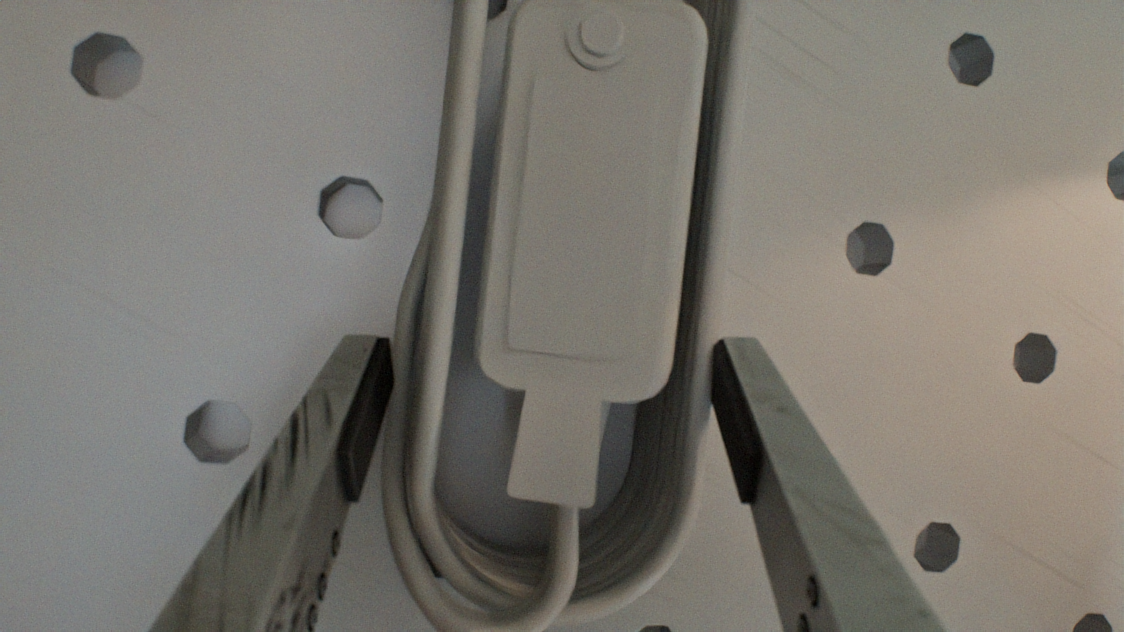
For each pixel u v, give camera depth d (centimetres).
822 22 18.0
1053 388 19.5
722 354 14.0
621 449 17.4
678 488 14.5
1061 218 19.4
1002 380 19.3
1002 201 19.1
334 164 16.0
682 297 15.3
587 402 12.4
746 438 12.0
